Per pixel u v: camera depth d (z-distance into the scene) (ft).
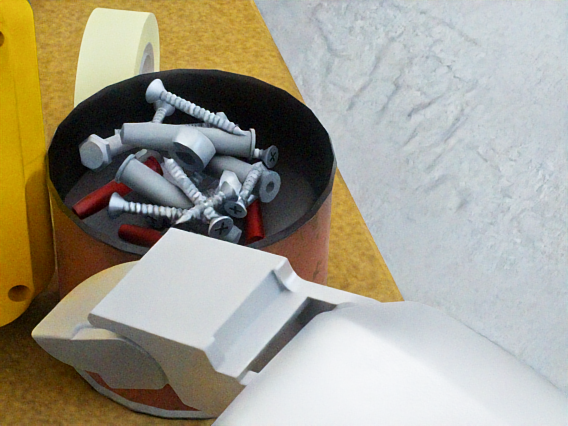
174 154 1.653
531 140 3.185
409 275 3.333
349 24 2.868
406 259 3.300
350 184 3.119
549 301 3.517
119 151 1.645
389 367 0.947
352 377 0.945
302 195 1.726
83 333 1.148
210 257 1.095
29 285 1.702
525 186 3.264
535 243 3.383
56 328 1.186
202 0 2.218
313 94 2.948
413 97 3.023
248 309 1.052
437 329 0.973
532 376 0.951
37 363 1.734
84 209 1.636
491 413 0.919
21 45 1.521
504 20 2.967
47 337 1.193
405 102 3.025
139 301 1.088
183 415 1.677
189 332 1.044
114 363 1.133
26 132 1.586
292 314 1.050
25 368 1.728
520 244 3.371
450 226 3.275
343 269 1.849
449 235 3.291
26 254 1.673
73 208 1.636
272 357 1.076
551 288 3.491
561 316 3.561
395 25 2.900
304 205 1.715
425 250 3.299
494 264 3.388
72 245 1.598
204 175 1.706
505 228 3.327
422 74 2.993
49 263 1.714
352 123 3.020
